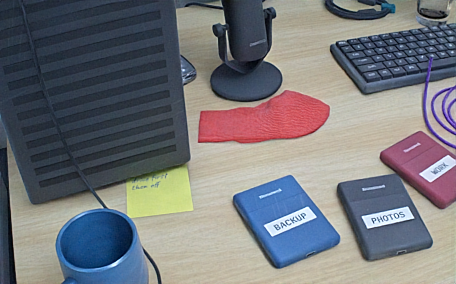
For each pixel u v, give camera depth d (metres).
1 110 0.573
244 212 0.643
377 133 0.758
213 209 0.668
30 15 0.525
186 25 1.002
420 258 0.597
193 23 1.006
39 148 0.617
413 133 0.755
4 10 0.511
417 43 0.885
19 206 0.682
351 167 0.710
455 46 0.876
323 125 0.775
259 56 0.798
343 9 0.994
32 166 0.627
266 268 0.600
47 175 0.642
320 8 1.032
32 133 0.602
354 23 0.986
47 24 0.535
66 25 0.545
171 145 0.680
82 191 0.698
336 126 0.772
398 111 0.792
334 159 0.723
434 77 0.836
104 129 0.633
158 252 0.622
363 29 0.969
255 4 0.762
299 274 0.592
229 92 0.822
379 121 0.777
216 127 0.775
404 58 0.853
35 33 0.537
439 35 0.903
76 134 0.622
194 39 0.963
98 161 0.656
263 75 0.845
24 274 0.603
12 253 0.911
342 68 0.879
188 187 0.696
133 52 0.588
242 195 0.660
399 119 0.778
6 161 1.088
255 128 0.765
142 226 0.652
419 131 0.733
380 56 0.858
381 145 0.739
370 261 0.599
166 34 0.591
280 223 0.625
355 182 0.668
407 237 0.600
